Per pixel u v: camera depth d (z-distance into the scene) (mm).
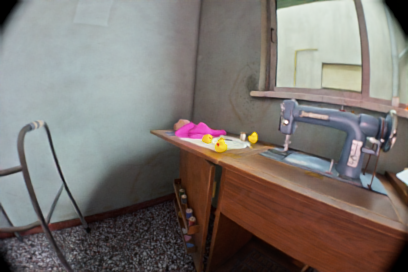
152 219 1106
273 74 838
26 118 536
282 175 359
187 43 1147
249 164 430
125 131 1005
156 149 1206
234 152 544
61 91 659
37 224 306
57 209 734
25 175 289
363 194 234
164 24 968
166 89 1140
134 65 928
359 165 307
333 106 534
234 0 837
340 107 508
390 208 158
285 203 320
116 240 824
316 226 256
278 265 589
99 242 765
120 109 946
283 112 500
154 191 1276
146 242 866
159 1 874
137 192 1165
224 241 607
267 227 359
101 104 851
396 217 128
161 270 674
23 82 476
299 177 347
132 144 1061
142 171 1161
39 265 412
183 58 1164
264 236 366
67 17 531
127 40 840
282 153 543
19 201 531
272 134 806
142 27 873
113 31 758
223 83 1044
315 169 387
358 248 170
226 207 477
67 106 706
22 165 281
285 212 319
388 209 158
